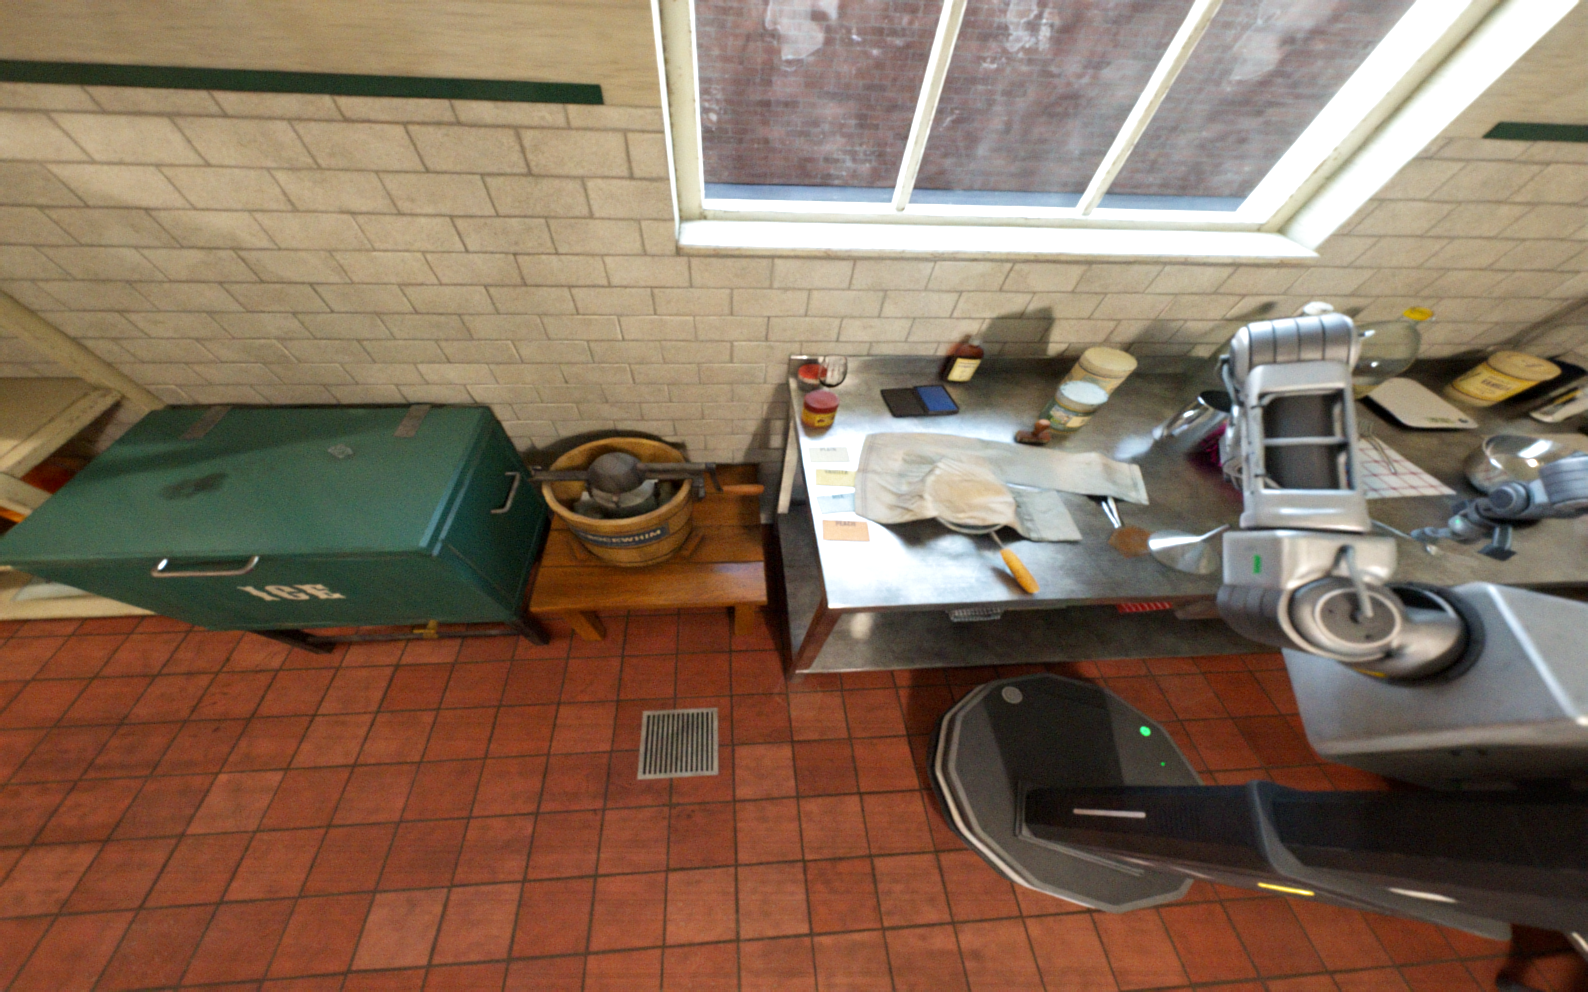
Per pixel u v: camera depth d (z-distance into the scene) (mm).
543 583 1284
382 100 742
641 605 1257
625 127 788
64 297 987
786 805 1343
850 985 1117
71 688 1463
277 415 1146
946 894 1233
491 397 1291
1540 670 408
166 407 1243
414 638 1504
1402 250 1057
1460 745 461
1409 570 924
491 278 1001
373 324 1080
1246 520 551
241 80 710
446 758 1383
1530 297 1188
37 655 1521
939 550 909
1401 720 484
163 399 1236
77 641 1555
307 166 812
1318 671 577
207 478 1013
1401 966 1179
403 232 912
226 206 858
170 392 1217
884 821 1328
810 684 1564
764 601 1281
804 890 1225
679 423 1421
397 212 883
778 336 1168
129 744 1373
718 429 1454
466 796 1325
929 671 1608
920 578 867
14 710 1418
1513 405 1300
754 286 1049
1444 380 1367
